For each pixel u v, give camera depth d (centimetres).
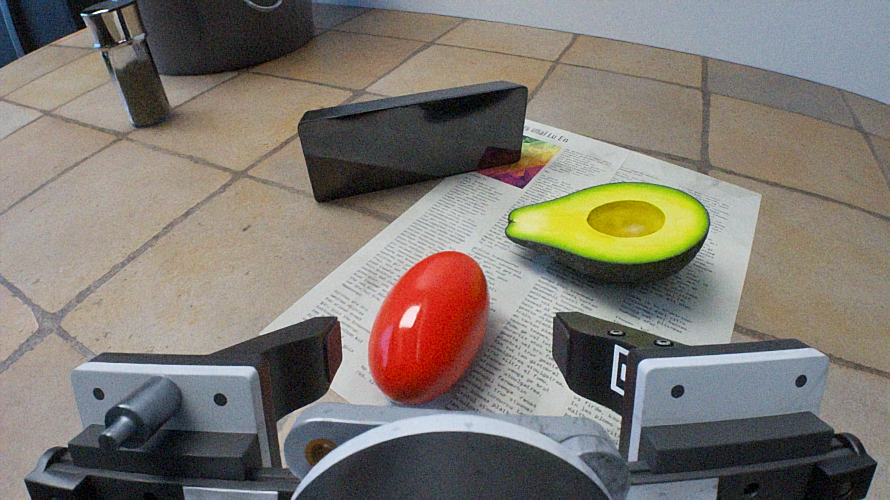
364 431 6.9
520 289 25.3
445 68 50.3
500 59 52.2
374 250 28.0
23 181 35.5
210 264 27.3
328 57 53.9
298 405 13.8
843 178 33.7
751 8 48.2
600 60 52.0
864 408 18.9
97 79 53.0
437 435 5.8
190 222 30.4
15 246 28.9
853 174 34.2
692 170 34.3
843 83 47.6
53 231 30.1
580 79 47.6
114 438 7.0
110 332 23.4
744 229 28.9
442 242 28.4
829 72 47.8
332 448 6.9
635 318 23.7
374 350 18.5
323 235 29.2
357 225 29.9
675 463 8.0
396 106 29.0
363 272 26.5
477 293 20.1
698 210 23.1
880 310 23.3
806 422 8.3
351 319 23.9
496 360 21.9
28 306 24.7
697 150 36.6
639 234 25.0
